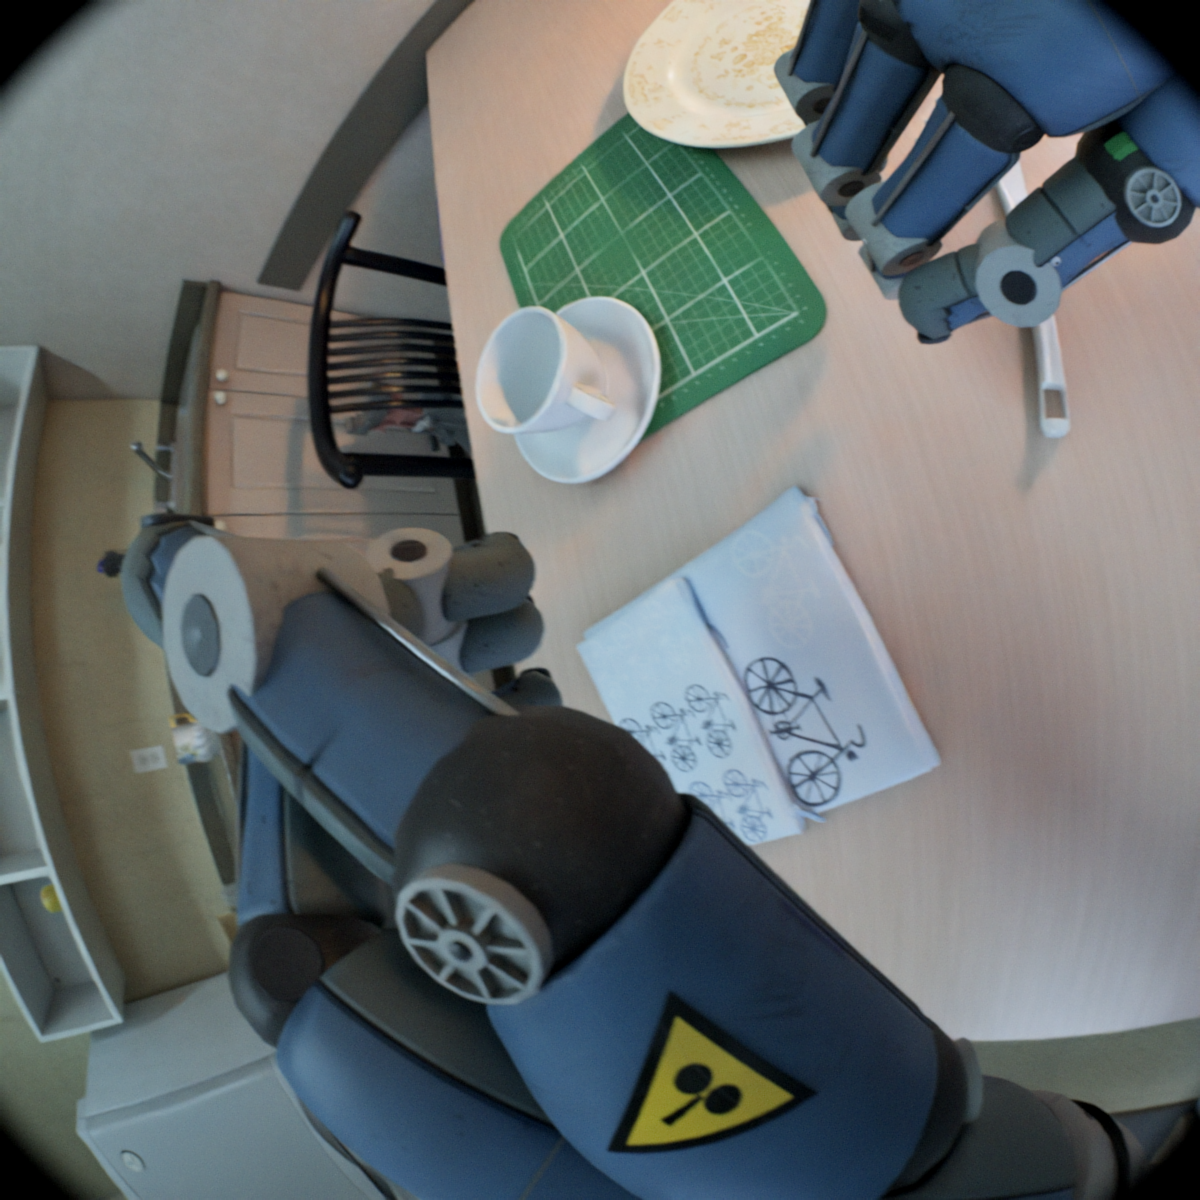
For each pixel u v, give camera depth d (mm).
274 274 974
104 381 997
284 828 66
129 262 681
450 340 715
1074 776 177
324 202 817
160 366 1091
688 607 311
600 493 367
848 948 51
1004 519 199
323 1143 585
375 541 130
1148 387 132
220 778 925
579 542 385
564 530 394
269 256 906
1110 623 164
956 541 218
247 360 1001
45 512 904
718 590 302
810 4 71
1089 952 155
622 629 345
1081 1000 151
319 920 58
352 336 633
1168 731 139
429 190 909
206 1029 704
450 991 52
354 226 551
